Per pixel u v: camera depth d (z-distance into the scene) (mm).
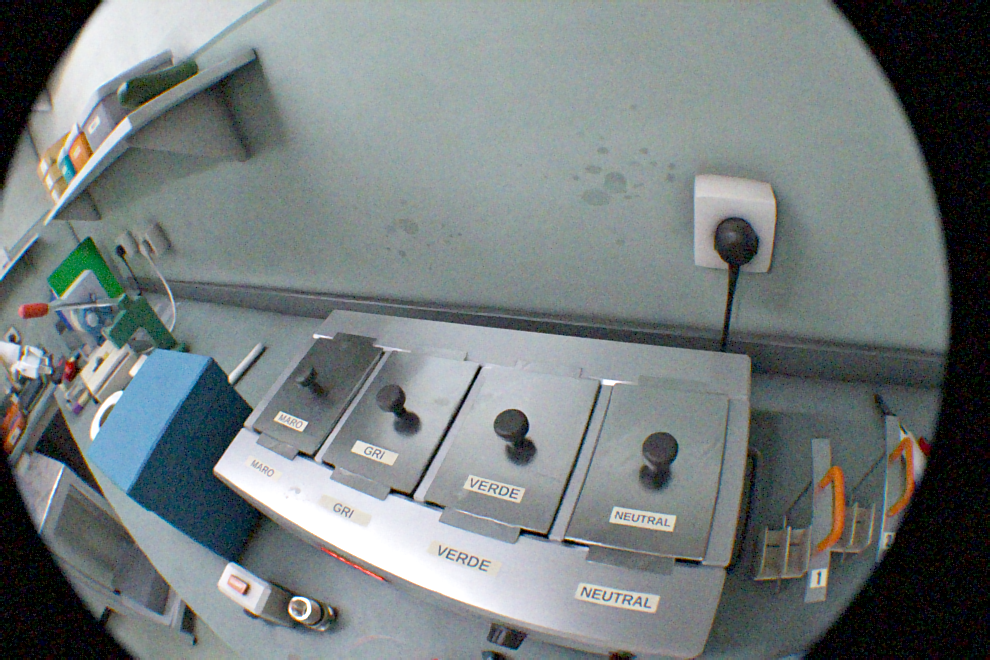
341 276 746
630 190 428
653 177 406
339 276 748
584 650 301
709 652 265
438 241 596
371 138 515
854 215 305
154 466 379
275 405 433
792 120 287
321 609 387
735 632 270
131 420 428
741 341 471
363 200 597
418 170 524
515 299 614
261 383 751
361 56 432
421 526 301
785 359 453
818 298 392
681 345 520
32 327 1334
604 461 298
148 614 1039
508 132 441
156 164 759
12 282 1191
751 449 308
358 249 676
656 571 225
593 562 245
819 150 289
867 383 400
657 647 185
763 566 310
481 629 362
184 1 424
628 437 306
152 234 932
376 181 563
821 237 346
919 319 310
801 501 344
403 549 289
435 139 482
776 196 349
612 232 474
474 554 274
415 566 276
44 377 1118
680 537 235
